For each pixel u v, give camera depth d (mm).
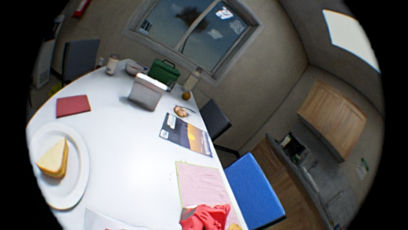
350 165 430
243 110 1722
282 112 1824
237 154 2325
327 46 694
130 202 161
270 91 1649
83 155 139
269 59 1308
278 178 1003
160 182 260
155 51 953
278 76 1514
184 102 852
